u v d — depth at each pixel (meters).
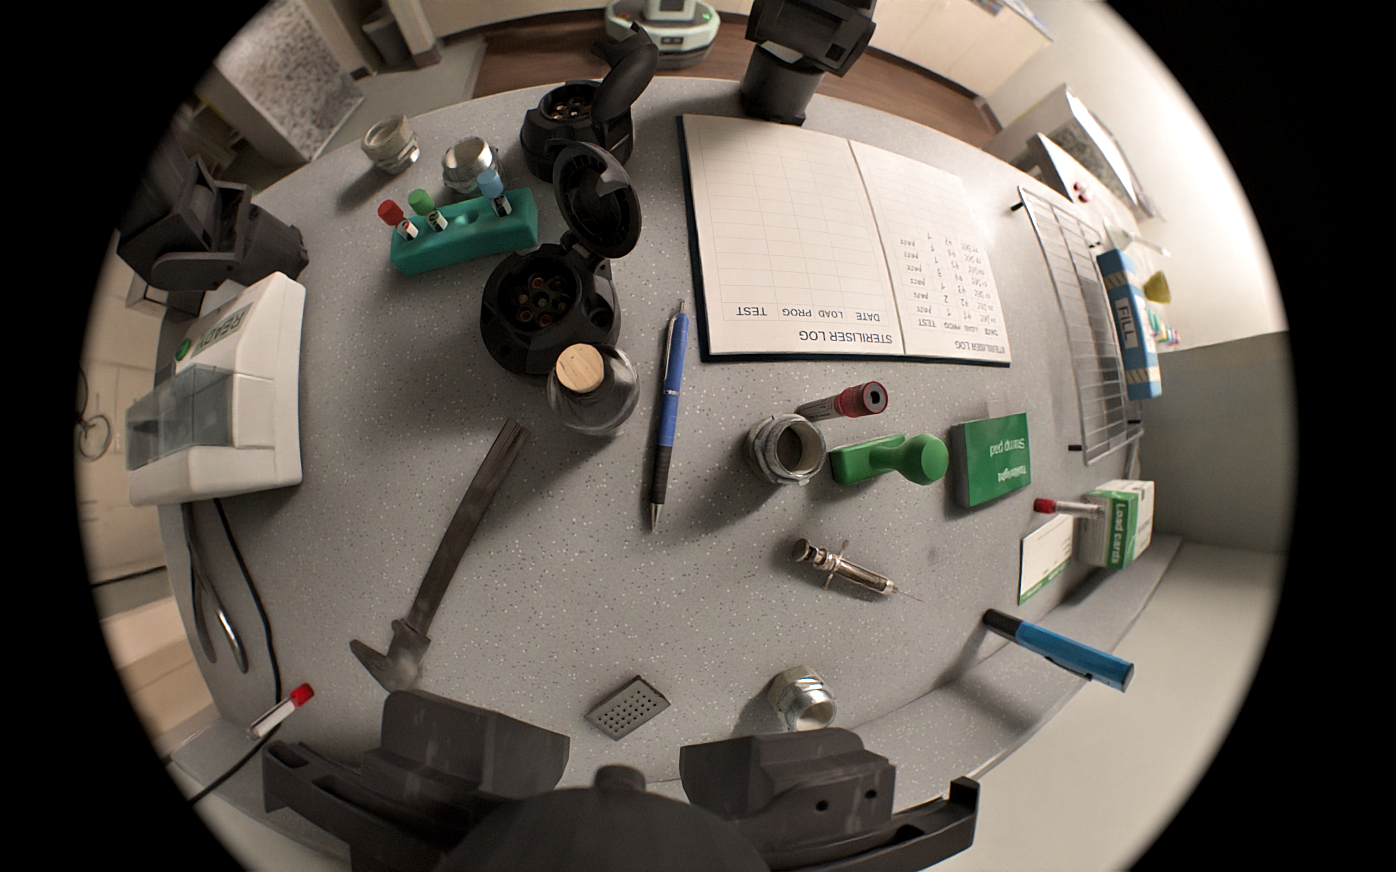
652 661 0.212
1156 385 0.240
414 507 0.192
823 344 0.223
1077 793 0.085
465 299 0.198
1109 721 0.118
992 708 0.193
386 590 0.187
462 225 0.173
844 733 0.068
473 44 0.986
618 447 0.212
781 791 0.053
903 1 0.818
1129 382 0.270
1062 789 0.096
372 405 0.188
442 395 0.196
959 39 0.952
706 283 0.213
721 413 0.220
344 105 0.820
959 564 0.249
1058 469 0.276
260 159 0.780
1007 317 0.264
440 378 0.196
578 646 0.206
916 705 0.235
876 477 0.236
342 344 0.183
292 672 0.165
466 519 0.195
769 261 0.219
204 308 0.148
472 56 0.990
